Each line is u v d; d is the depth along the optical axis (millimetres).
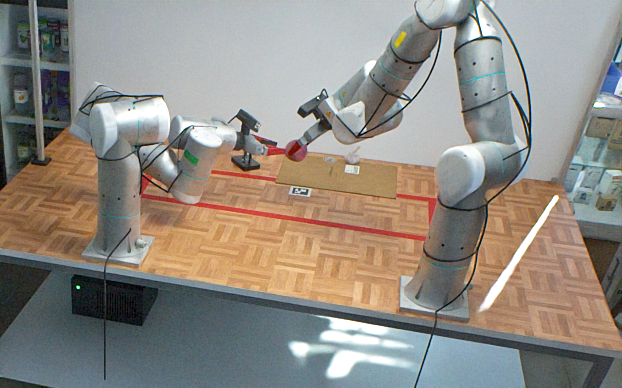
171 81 2945
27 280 3620
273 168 2813
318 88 2803
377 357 2784
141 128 2019
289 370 2712
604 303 2099
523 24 2499
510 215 2531
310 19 2674
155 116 2022
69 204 2539
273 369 2715
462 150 1793
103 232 2205
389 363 2756
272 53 2777
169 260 2249
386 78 1958
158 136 2058
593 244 3086
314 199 2604
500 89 1803
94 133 2044
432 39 1853
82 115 2374
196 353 2784
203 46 2833
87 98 2359
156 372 2689
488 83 1799
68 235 2363
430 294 2017
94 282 2862
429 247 1972
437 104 2718
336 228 2433
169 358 2757
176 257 2264
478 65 1797
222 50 2822
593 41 2471
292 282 2160
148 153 2327
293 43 2737
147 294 2901
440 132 2771
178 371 2696
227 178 2733
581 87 2558
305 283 2157
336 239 2373
